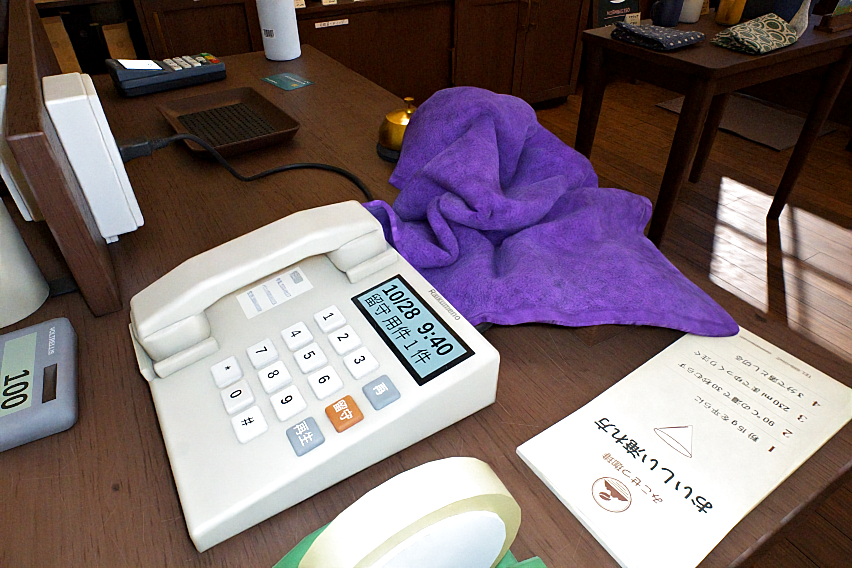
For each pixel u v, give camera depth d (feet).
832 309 5.916
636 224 1.669
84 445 1.088
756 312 1.399
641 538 0.912
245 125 2.381
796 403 1.138
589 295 1.278
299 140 2.296
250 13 6.397
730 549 0.915
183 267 1.166
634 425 1.096
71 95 1.357
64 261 1.600
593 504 0.961
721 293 1.462
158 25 5.857
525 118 1.591
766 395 1.156
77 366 1.250
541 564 0.751
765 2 5.981
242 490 0.912
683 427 1.092
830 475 1.024
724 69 4.783
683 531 0.921
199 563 0.902
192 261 1.171
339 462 0.967
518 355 1.282
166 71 2.769
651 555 0.889
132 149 1.563
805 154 6.802
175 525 0.955
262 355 1.120
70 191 1.212
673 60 5.004
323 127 2.409
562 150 1.791
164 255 1.621
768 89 10.950
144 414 1.150
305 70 3.087
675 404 1.138
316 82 2.913
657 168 8.686
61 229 1.240
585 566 0.895
